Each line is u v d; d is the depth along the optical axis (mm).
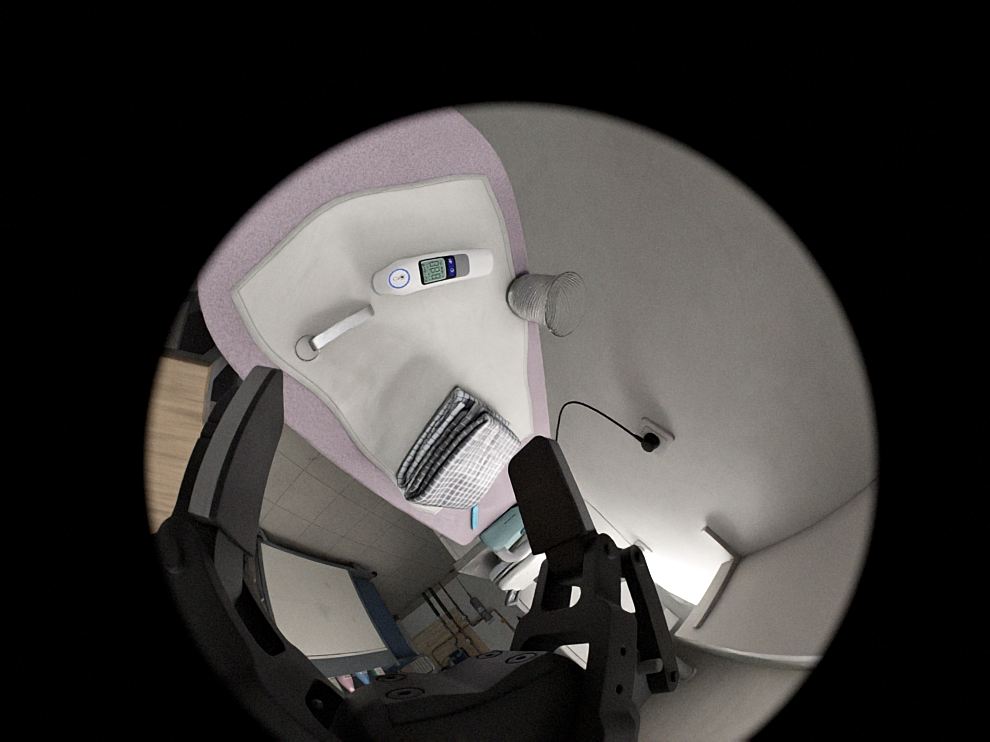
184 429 83
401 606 2713
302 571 938
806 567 148
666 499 569
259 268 70
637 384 415
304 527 1107
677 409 372
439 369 291
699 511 478
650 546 822
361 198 88
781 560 232
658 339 309
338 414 227
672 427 410
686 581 735
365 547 1615
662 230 163
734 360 220
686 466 439
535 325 349
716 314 199
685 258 174
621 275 270
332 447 245
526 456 86
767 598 209
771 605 186
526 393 443
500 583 821
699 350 261
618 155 88
